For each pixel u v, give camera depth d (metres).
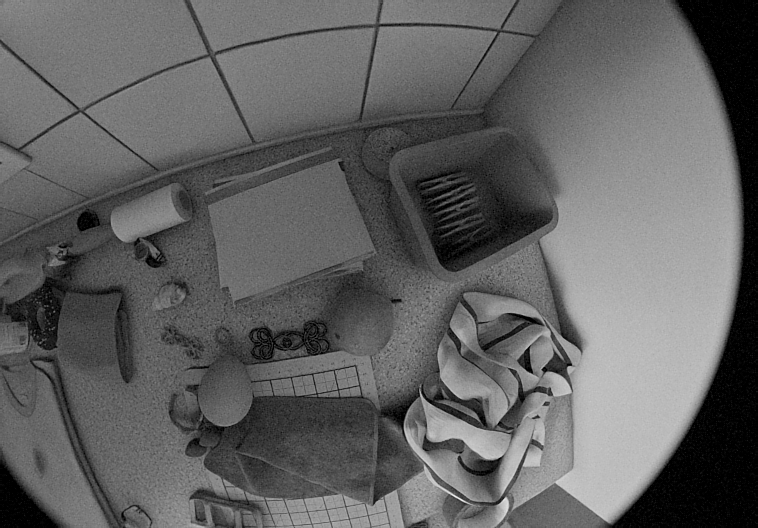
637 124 0.129
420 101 0.304
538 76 0.225
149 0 0.106
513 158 0.254
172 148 0.267
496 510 0.179
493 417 0.179
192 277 0.277
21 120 0.126
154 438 0.218
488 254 0.213
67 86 0.130
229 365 0.215
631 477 0.105
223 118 0.250
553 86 0.210
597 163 0.184
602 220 0.191
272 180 0.276
